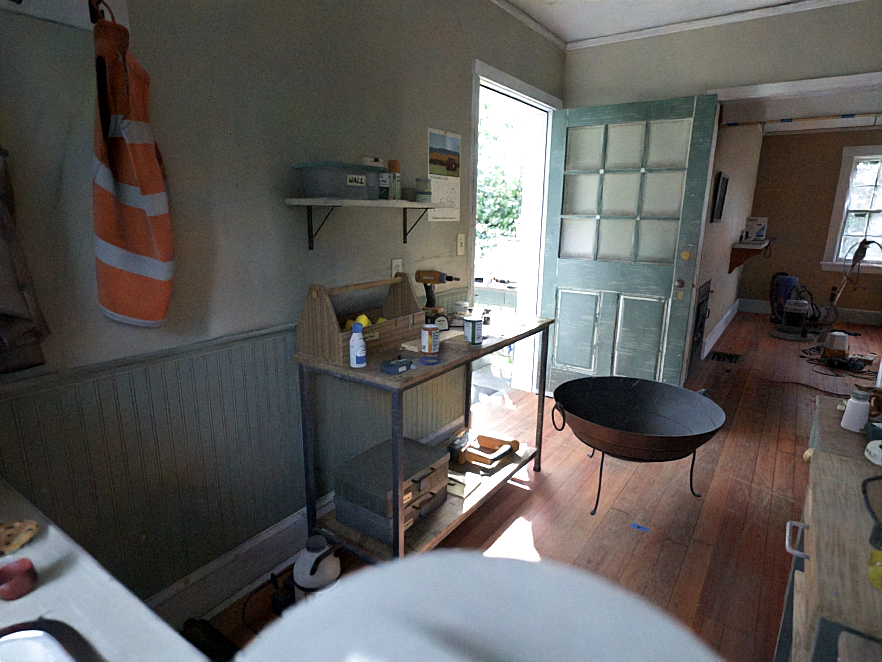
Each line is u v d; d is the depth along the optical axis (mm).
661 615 222
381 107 2112
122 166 1289
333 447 2171
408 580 241
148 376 1488
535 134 3587
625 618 220
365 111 2042
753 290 7403
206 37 1483
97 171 1222
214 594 1762
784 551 2140
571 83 3474
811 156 6739
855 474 1066
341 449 2216
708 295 4717
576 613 223
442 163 2502
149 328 1471
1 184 1032
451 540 2178
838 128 6516
